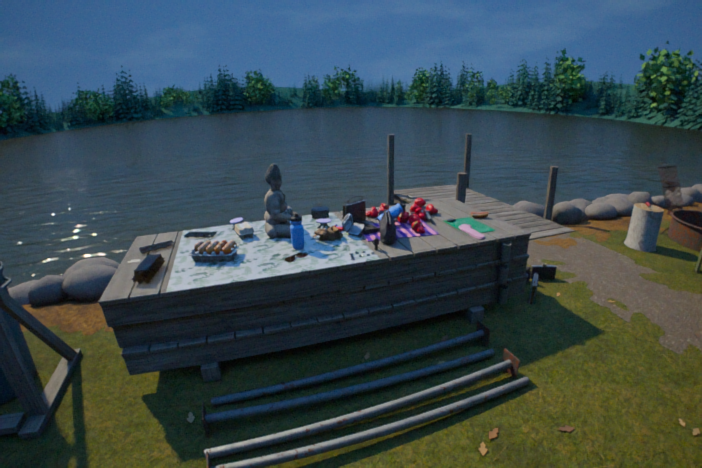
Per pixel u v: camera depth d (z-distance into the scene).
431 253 2.025
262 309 1.833
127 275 1.761
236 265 1.868
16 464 1.221
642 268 2.864
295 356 2.004
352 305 1.993
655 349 1.850
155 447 1.379
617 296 2.455
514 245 2.245
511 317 2.302
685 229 3.272
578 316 2.255
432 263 2.064
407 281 2.043
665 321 2.098
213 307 1.714
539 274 2.771
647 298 2.392
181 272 1.791
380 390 1.744
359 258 1.930
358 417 1.521
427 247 2.058
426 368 1.808
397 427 1.457
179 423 1.517
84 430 1.421
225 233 2.335
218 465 1.249
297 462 1.353
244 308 1.788
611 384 1.641
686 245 3.268
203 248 1.885
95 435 1.402
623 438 1.326
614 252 3.221
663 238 3.528
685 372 1.640
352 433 1.496
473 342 2.078
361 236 2.246
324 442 1.376
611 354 1.860
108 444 1.365
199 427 1.504
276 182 2.193
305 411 1.619
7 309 1.339
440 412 1.526
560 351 1.936
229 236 2.281
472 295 2.241
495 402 1.622
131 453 1.336
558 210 4.203
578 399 1.578
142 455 1.333
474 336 2.020
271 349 1.891
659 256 3.086
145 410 1.574
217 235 2.302
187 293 1.638
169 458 1.333
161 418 1.536
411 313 2.121
